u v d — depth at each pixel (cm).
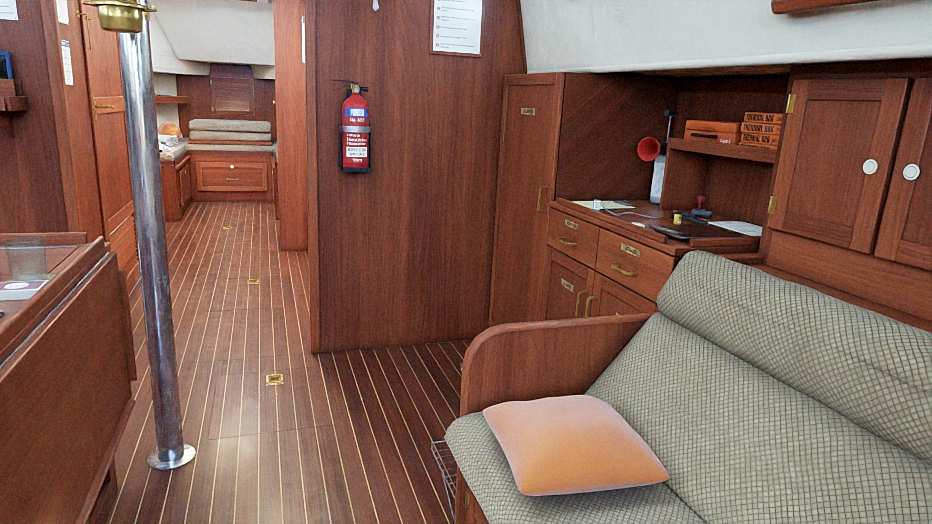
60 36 233.7
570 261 212.8
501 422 126.1
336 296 269.6
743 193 201.8
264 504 171.2
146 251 169.1
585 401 127.5
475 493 124.1
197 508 168.1
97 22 288.6
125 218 329.5
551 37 240.5
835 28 123.3
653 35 179.6
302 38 410.3
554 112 220.3
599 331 152.1
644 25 182.5
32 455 96.5
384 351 278.7
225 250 438.2
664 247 161.8
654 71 205.9
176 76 658.2
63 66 216.5
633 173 234.6
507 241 269.4
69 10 245.9
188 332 288.4
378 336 281.2
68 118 220.2
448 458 198.0
